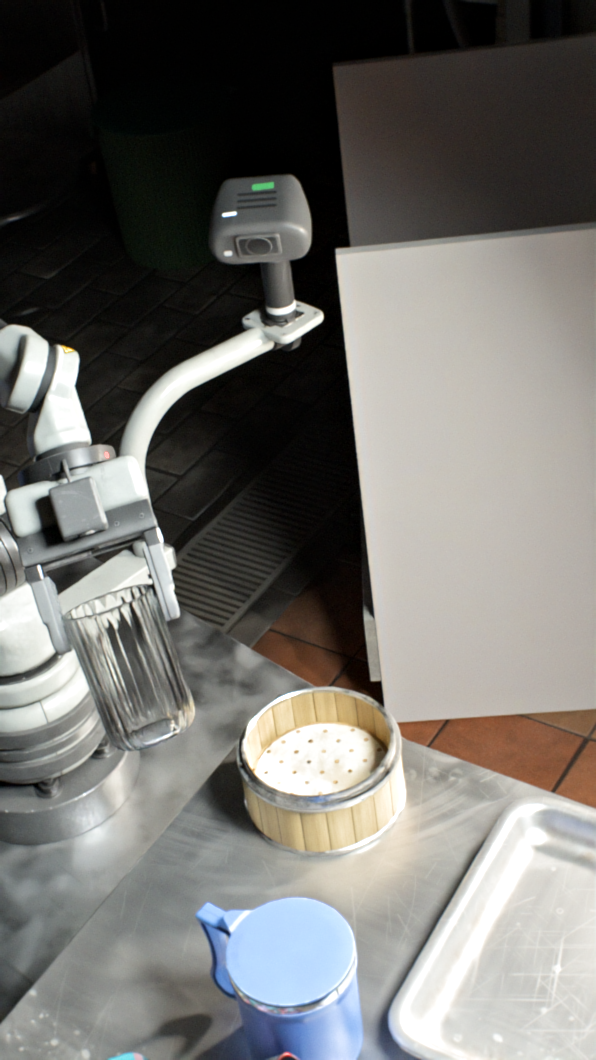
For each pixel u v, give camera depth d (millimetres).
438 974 1192
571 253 2078
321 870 1294
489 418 2231
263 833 1324
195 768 1602
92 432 3332
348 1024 1122
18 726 1488
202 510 3084
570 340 2155
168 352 3541
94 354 3573
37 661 1480
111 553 3013
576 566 2383
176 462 3217
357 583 2861
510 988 1189
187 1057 1177
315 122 4360
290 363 3451
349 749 1355
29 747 1503
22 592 1464
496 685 2529
